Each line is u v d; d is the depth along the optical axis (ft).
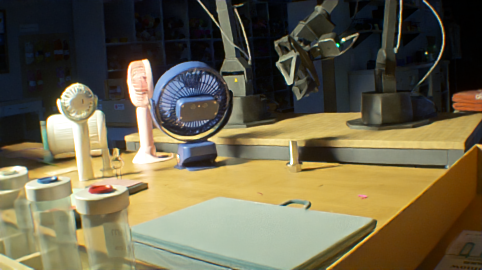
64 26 22.367
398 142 3.567
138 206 2.667
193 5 27.641
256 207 2.105
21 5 20.445
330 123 4.681
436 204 1.762
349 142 3.755
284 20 32.889
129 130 13.681
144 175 3.414
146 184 3.049
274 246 1.652
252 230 1.826
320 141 3.871
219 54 28.296
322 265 1.572
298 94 3.835
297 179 3.013
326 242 1.648
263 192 2.785
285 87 33.114
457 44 25.987
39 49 20.804
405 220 1.495
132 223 2.379
